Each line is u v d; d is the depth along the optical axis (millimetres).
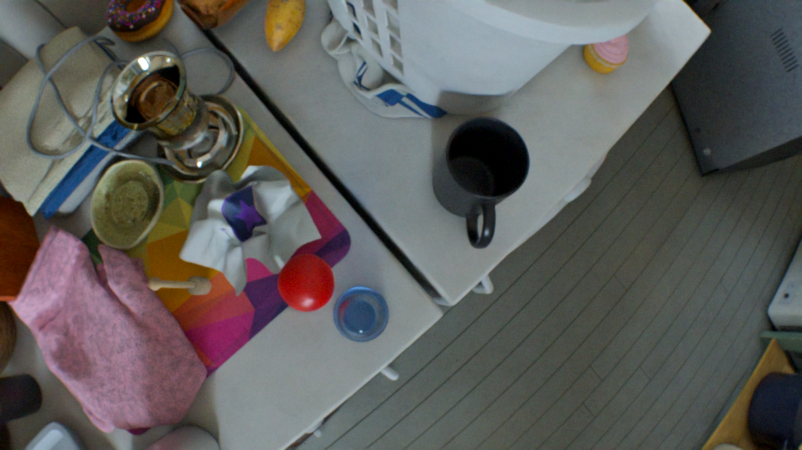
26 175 323
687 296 1375
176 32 469
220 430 382
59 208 387
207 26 440
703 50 1261
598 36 196
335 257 424
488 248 435
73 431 360
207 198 400
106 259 364
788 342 1194
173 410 358
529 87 476
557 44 252
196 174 425
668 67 501
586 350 1319
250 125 447
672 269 1392
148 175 415
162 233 418
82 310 378
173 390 359
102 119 361
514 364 1300
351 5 455
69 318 378
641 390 1297
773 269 1421
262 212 412
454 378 1283
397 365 1283
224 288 411
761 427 1101
